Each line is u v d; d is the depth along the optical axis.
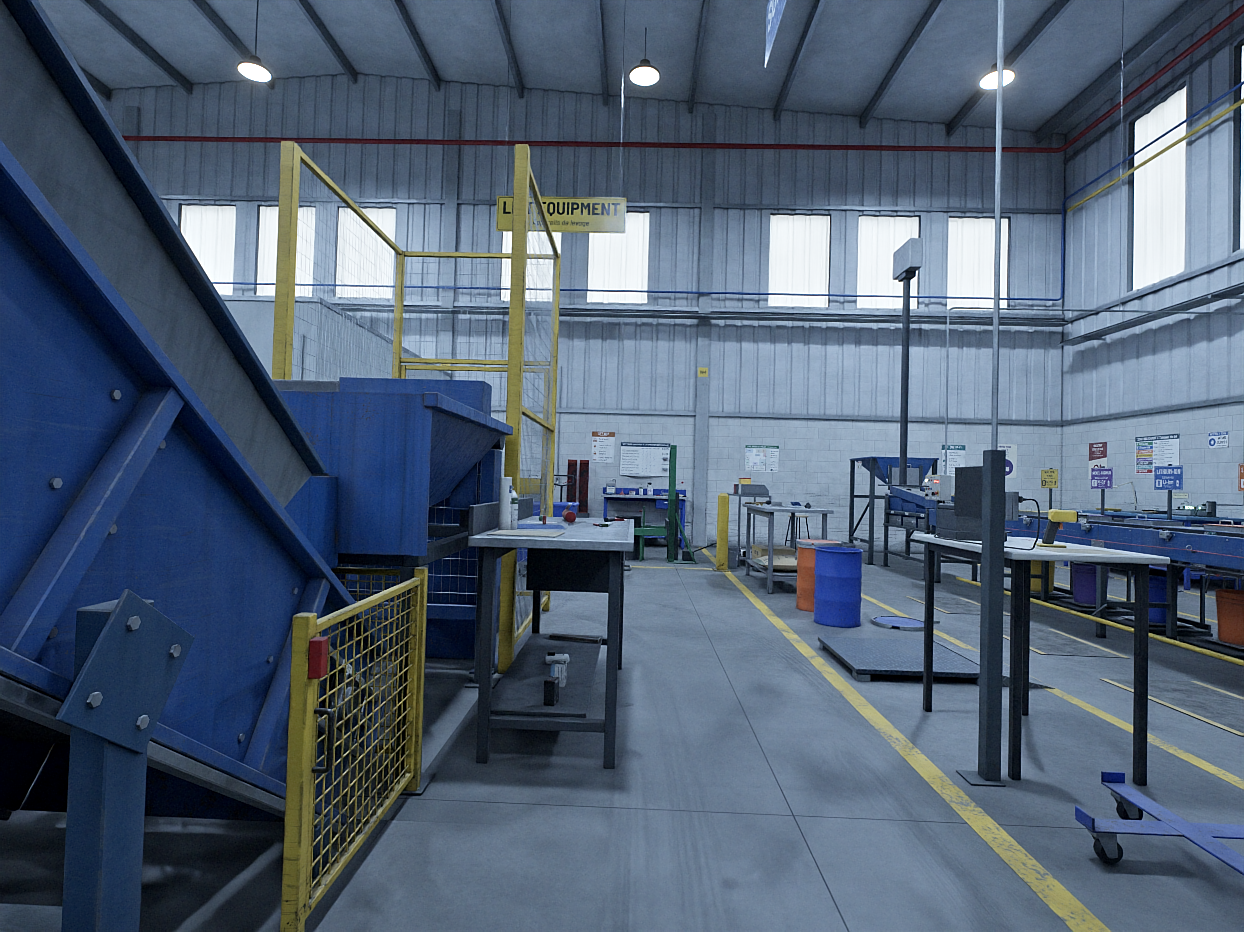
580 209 8.979
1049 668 4.216
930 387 11.654
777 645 4.616
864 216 11.862
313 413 2.298
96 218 1.117
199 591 1.381
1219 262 8.477
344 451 2.291
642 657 4.197
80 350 1.070
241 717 1.544
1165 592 5.432
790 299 11.892
